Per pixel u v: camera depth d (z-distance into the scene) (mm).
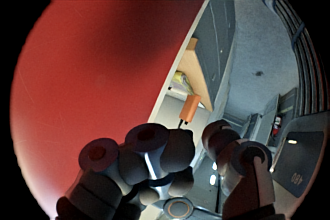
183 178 72
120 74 119
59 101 69
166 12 132
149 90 173
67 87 73
